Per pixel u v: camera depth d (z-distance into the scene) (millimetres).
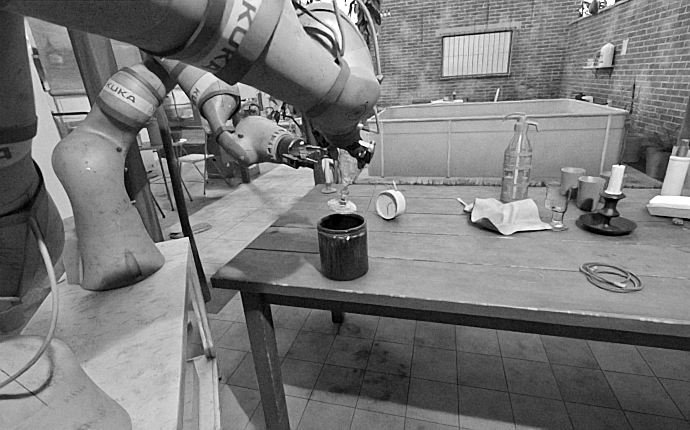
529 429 1283
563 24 7827
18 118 323
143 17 282
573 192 1337
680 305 727
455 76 8797
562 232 1079
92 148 944
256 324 1041
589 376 1485
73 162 917
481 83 8654
